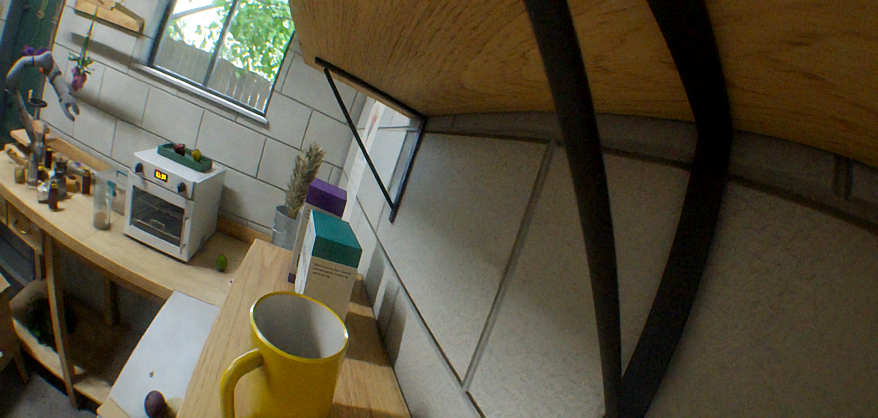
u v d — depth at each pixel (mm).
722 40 66
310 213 359
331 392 184
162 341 466
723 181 101
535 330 187
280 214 1005
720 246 101
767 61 56
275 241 1023
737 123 94
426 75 274
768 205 82
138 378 330
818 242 58
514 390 187
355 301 462
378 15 184
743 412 72
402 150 554
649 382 111
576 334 160
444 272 305
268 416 152
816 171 61
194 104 957
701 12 59
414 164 471
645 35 92
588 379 144
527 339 191
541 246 202
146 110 796
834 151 50
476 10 138
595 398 137
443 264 311
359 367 317
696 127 121
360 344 361
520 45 152
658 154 140
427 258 346
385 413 269
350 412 245
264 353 147
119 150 730
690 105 103
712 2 57
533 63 164
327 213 407
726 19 58
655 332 116
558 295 179
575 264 174
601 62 127
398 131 623
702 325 101
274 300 197
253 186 1223
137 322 905
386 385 312
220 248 1041
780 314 69
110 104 639
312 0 186
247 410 175
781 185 77
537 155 229
